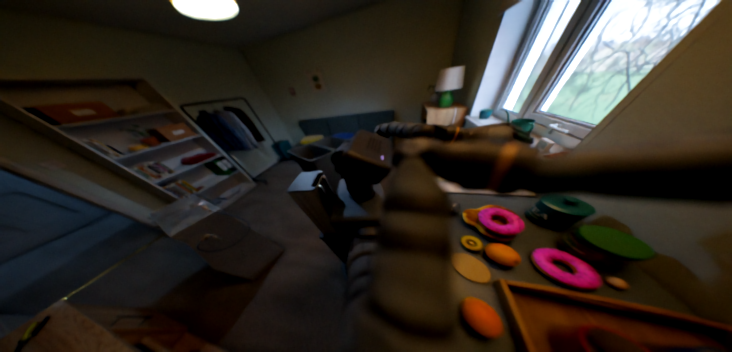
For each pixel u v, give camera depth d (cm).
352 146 28.6
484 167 11.7
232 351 86.6
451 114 149.4
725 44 28.3
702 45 30.5
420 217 11.7
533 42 96.0
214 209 88.7
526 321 31.2
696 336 26.8
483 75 118.8
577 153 9.4
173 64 181.7
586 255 36.8
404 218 12.0
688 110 31.8
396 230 11.6
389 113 255.8
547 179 9.7
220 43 221.5
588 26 66.3
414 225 11.4
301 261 127.3
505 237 44.2
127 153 140.4
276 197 215.9
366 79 244.9
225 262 98.3
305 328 90.5
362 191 41.1
